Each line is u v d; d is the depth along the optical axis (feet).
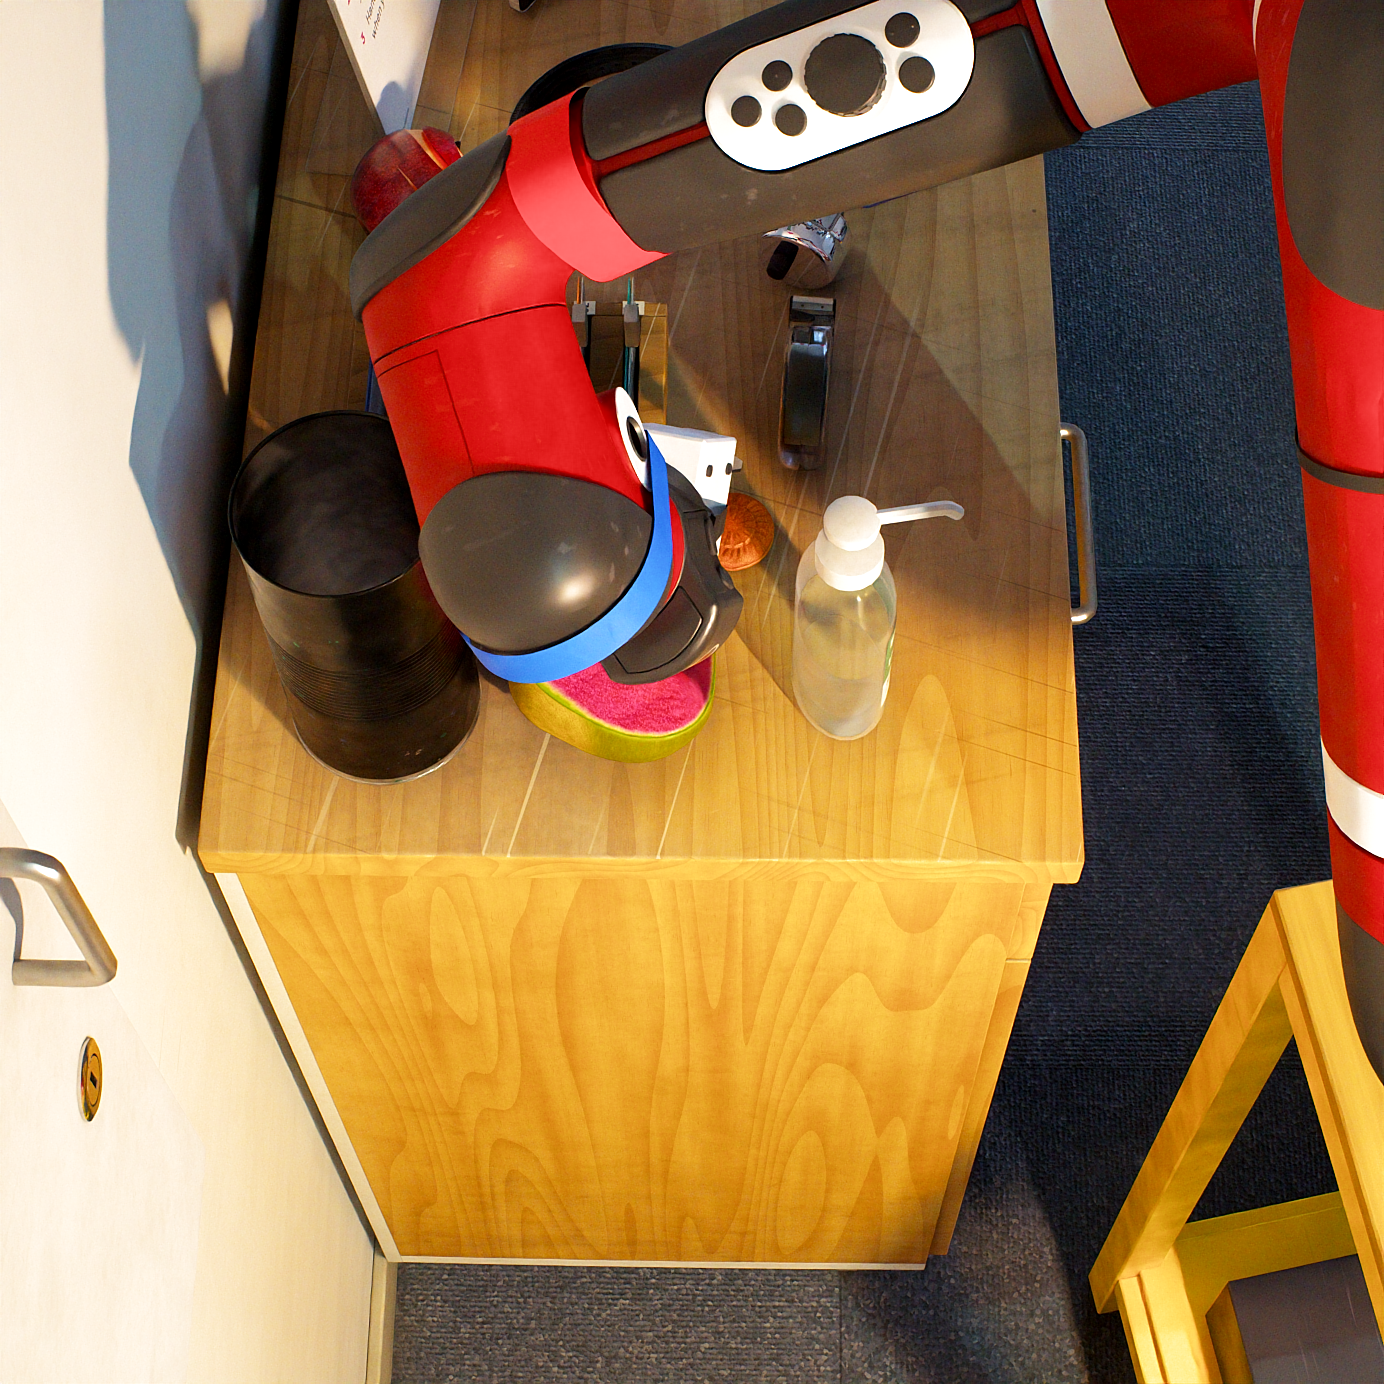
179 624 4.499
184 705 4.547
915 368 4.859
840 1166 6.055
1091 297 8.602
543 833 4.440
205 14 4.598
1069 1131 7.313
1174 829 7.730
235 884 4.630
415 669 4.178
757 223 3.437
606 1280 7.135
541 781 4.484
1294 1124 7.311
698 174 3.363
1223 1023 5.177
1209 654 7.994
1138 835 7.723
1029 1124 7.324
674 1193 6.271
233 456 4.958
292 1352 5.666
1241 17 3.095
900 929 4.759
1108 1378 6.992
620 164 3.399
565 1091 5.604
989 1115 7.338
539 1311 7.097
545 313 3.539
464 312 3.484
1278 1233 6.671
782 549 4.686
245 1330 5.118
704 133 3.357
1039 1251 7.157
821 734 4.519
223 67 4.774
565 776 4.488
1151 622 8.046
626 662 3.884
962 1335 7.053
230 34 4.829
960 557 4.675
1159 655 7.994
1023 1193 7.233
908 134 3.289
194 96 4.527
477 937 4.828
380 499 4.270
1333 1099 4.506
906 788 4.471
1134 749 7.850
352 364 4.720
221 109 4.767
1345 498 2.937
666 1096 5.621
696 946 4.848
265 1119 5.351
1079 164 8.855
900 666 4.577
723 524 4.212
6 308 3.389
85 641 3.845
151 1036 4.298
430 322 3.491
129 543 4.117
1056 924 7.598
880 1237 6.593
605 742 4.335
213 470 4.771
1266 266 8.656
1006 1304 7.091
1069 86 3.234
